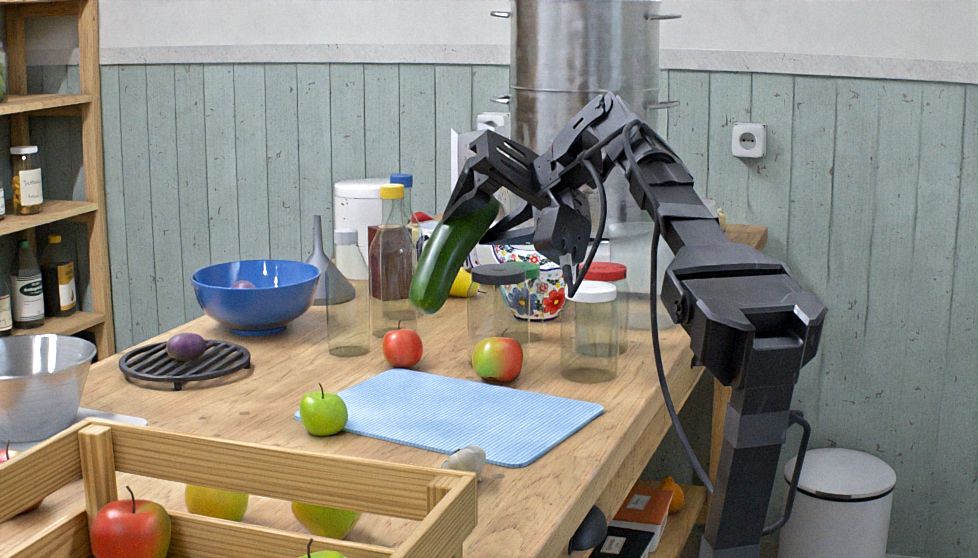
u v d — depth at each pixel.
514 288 1.794
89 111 3.156
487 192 1.165
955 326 2.520
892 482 2.438
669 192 0.997
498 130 2.621
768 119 2.579
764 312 0.834
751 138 2.565
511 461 1.246
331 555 0.850
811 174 2.570
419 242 2.072
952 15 2.392
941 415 2.570
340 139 2.957
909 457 2.615
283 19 2.947
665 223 0.968
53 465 0.940
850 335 2.610
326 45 2.907
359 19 2.874
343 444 1.306
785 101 2.558
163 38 3.083
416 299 1.193
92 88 3.139
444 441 1.305
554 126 1.953
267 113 3.015
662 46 2.631
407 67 2.855
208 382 1.518
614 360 1.619
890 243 2.538
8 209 3.104
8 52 3.221
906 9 2.424
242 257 3.129
